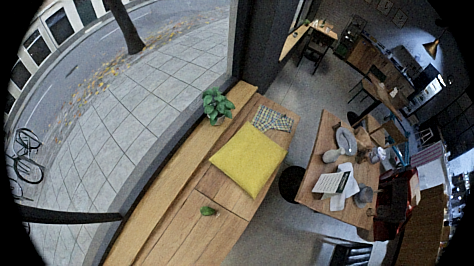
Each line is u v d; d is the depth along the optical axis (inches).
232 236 24.67
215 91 28.67
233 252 34.97
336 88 82.26
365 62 93.58
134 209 22.91
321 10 93.09
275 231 39.76
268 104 42.74
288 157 53.88
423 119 78.34
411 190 25.43
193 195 28.15
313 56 98.54
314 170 22.21
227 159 29.22
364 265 17.80
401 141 30.70
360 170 22.94
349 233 38.40
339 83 86.56
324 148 24.56
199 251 21.95
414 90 65.63
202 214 24.94
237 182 28.77
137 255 17.93
